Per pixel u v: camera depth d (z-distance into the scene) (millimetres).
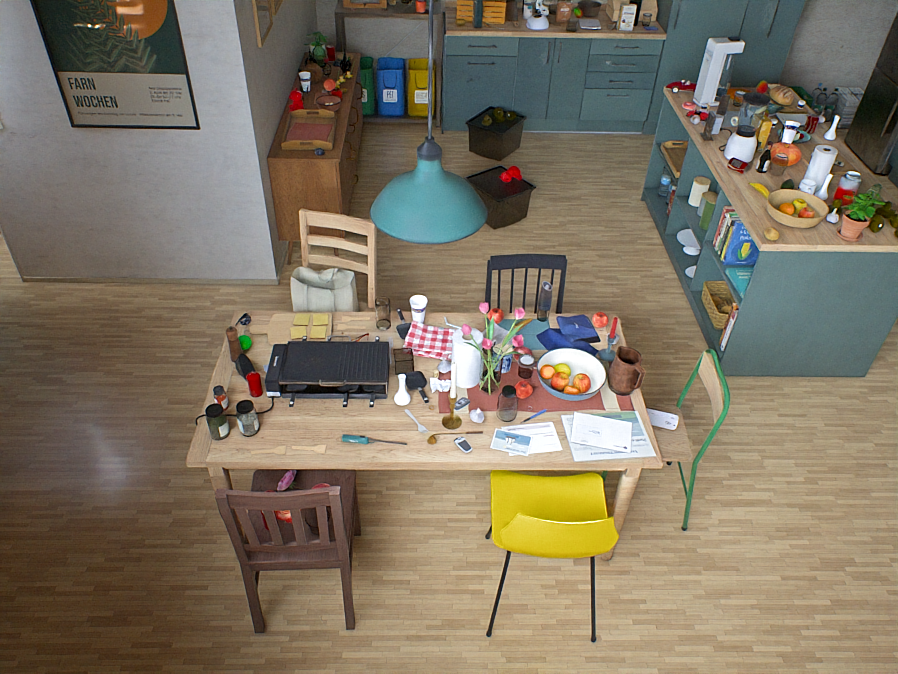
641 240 5317
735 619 3104
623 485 2939
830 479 3687
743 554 3344
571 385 3017
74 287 4733
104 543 3309
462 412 2960
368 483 3596
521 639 3013
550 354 3138
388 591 3161
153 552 3280
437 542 3352
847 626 3094
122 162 4234
